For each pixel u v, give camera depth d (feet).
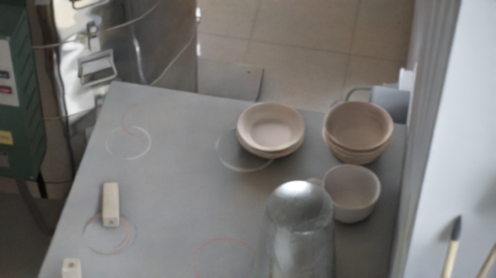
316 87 11.341
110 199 6.514
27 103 8.267
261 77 11.237
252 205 6.588
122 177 6.736
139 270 6.295
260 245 5.927
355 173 6.513
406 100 7.470
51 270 6.301
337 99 11.230
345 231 6.457
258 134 6.856
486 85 3.859
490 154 4.088
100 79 8.529
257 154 6.734
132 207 6.587
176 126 7.000
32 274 9.711
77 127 8.850
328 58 11.610
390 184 6.680
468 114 3.972
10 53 7.805
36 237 9.969
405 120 7.388
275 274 5.887
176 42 9.021
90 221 6.523
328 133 6.622
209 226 6.491
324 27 11.914
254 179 6.716
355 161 6.643
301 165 6.783
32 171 8.684
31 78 8.269
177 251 6.378
